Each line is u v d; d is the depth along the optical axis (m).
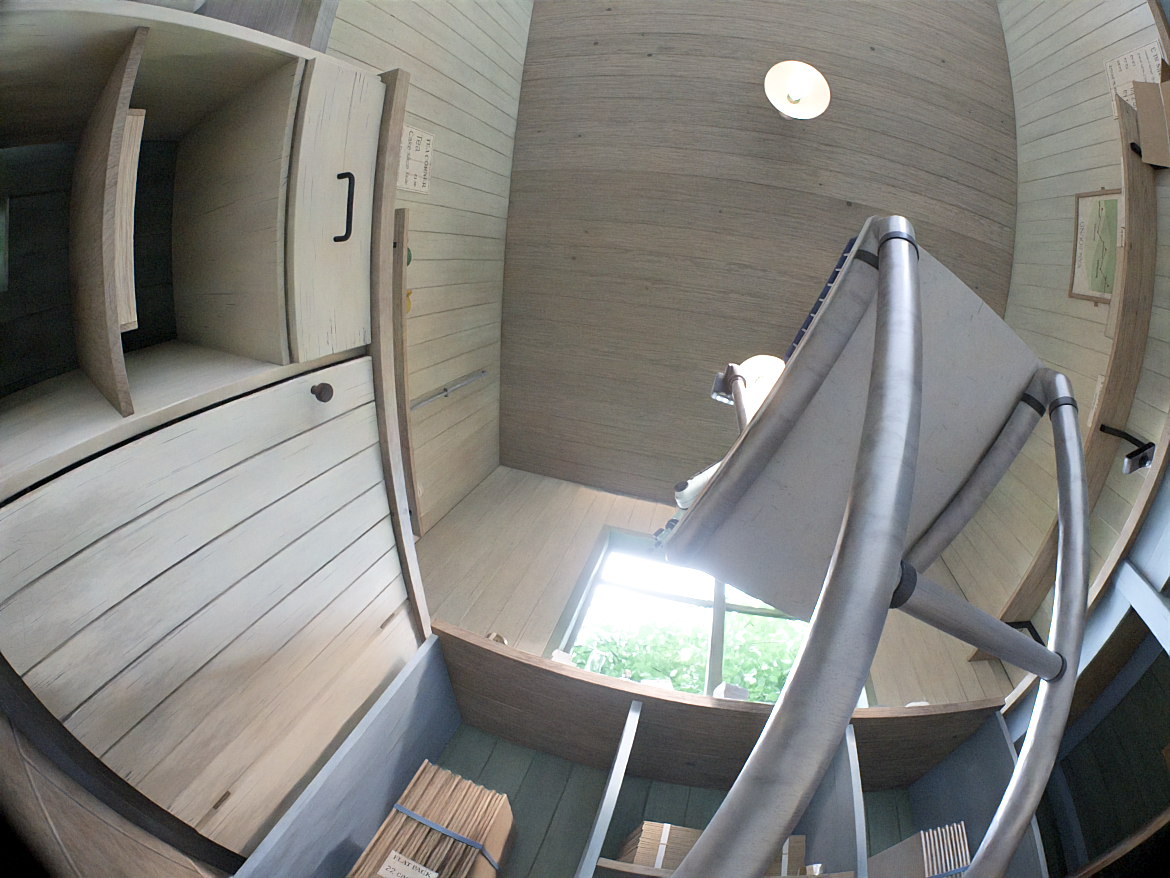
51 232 0.253
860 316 0.506
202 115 0.419
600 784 0.852
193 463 0.350
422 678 0.778
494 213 2.015
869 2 1.226
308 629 0.547
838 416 0.596
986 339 0.484
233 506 0.413
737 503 0.648
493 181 1.926
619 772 0.573
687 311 2.061
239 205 0.450
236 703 0.363
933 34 1.167
